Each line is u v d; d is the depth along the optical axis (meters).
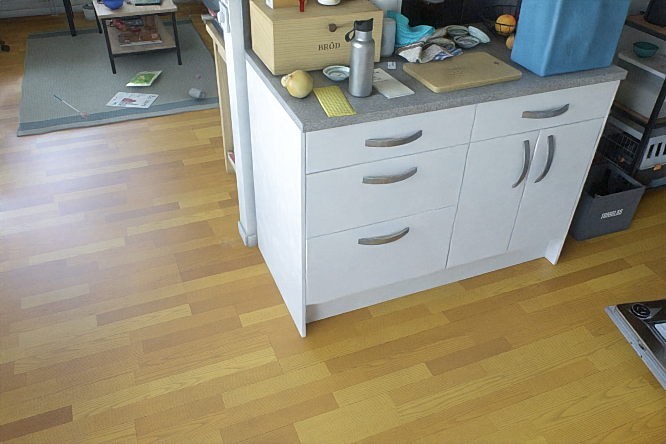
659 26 2.508
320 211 1.820
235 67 2.074
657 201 2.945
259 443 1.790
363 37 1.640
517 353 2.108
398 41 1.988
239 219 2.731
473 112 1.829
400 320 2.227
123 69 4.157
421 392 1.959
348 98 1.732
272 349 2.095
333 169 1.747
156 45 4.147
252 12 1.924
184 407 1.888
